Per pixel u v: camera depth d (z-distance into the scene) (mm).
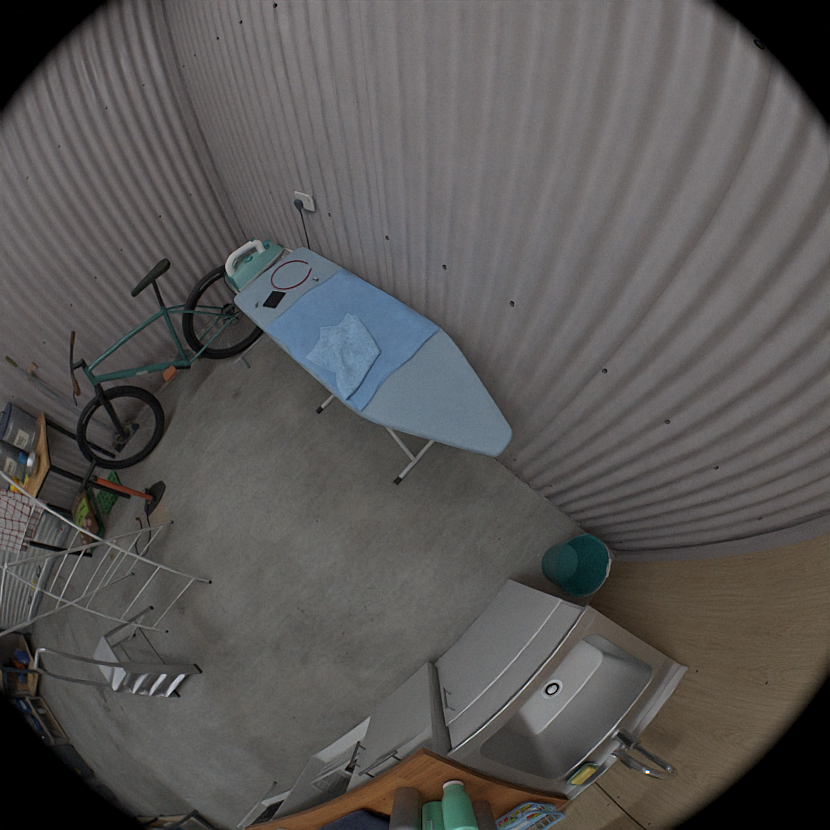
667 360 519
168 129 848
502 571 1394
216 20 300
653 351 532
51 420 1089
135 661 1007
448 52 317
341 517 1542
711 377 435
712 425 504
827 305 125
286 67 478
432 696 785
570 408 908
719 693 218
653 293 444
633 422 723
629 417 730
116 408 1605
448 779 361
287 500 1581
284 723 986
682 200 287
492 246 671
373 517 1541
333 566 1430
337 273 1061
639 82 179
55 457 1175
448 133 491
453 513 1538
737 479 499
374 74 431
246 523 1521
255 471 1652
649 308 480
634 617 858
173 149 970
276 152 856
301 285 1058
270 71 519
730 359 374
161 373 1855
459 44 291
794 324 215
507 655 726
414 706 774
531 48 240
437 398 847
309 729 981
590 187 401
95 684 456
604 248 474
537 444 1211
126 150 739
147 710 809
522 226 563
